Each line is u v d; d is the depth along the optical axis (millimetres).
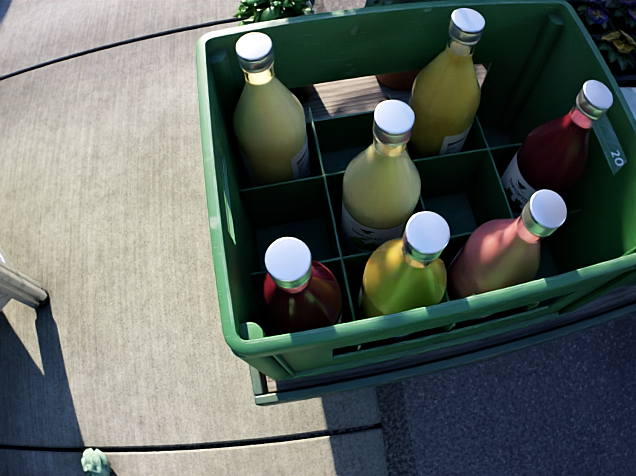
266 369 449
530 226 358
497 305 361
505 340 605
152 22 1141
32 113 1052
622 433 762
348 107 736
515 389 809
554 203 351
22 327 861
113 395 816
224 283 362
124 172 982
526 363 825
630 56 705
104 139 1014
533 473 749
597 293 489
